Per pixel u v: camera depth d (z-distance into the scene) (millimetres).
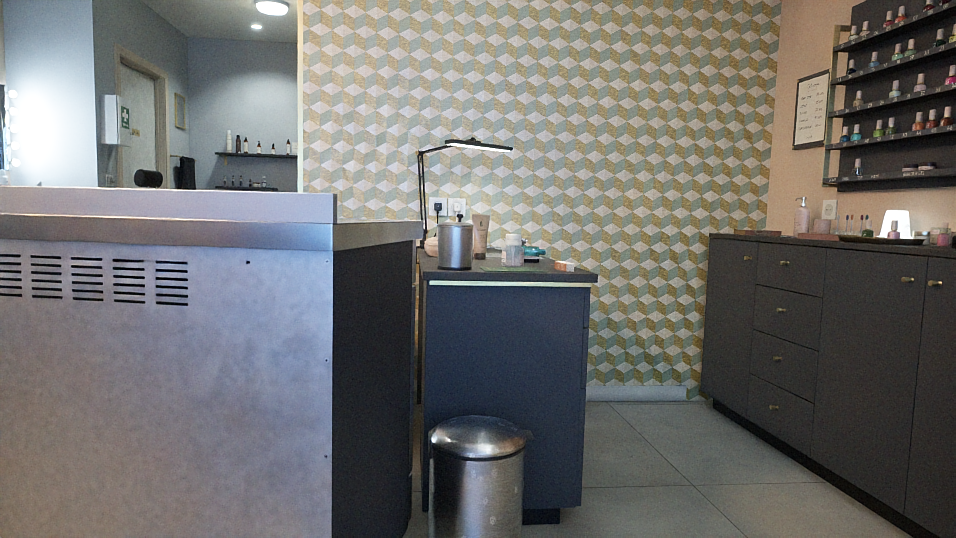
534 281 1732
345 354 1063
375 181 2861
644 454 2406
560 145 2940
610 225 3005
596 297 3032
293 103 6526
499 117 2895
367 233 1139
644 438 2581
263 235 993
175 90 6054
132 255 1044
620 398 3086
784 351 2359
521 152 2923
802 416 2246
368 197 2864
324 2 2761
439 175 2890
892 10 2282
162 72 5697
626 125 2966
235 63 6424
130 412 1072
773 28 3001
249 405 1035
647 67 2950
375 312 1218
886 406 1855
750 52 2999
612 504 1980
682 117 2993
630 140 2975
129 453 1079
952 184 2018
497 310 1740
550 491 1809
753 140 3044
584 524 1846
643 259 3040
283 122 6534
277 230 989
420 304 2907
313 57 2778
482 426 1546
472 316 1733
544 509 1834
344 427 1073
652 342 3087
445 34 2832
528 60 2885
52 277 1072
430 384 1739
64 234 1050
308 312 1004
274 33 6132
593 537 1773
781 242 2383
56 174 4535
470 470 1458
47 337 1084
